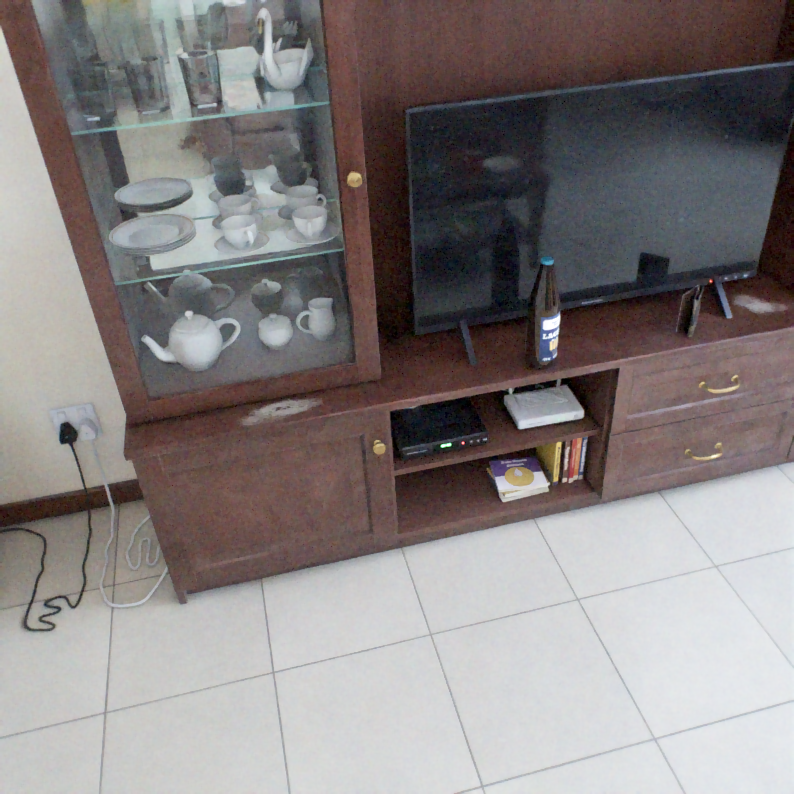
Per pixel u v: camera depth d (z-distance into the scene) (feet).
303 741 5.728
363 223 5.449
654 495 7.618
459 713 5.845
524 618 6.515
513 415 6.979
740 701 5.805
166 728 5.871
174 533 6.257
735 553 6.967
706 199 6.356
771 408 7.126
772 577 6.728
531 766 5.487
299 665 6.258
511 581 6.842
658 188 6.189
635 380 6.556
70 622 6.730
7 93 5.645
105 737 5.837
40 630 6.659
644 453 7.063
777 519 7.275
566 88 5.565
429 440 6.656
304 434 6.008
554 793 5.325
